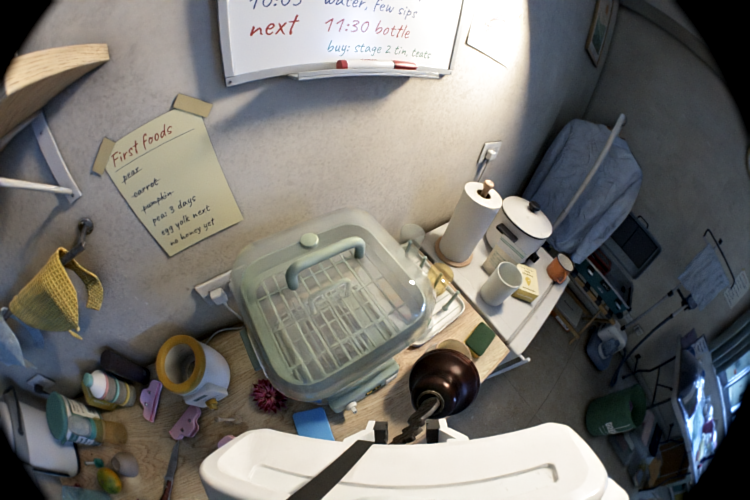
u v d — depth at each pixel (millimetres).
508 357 579
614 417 721
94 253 207
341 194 465
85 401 270
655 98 483
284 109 277
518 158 866
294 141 324
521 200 706
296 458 92
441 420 142
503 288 559
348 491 70
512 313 620
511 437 89
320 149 361
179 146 221
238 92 223
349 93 311
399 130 422
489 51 355
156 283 326
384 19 226
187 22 120
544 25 335
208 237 346
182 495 235
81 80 73
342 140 372
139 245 263
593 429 856
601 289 1086
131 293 296
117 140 157
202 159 255
